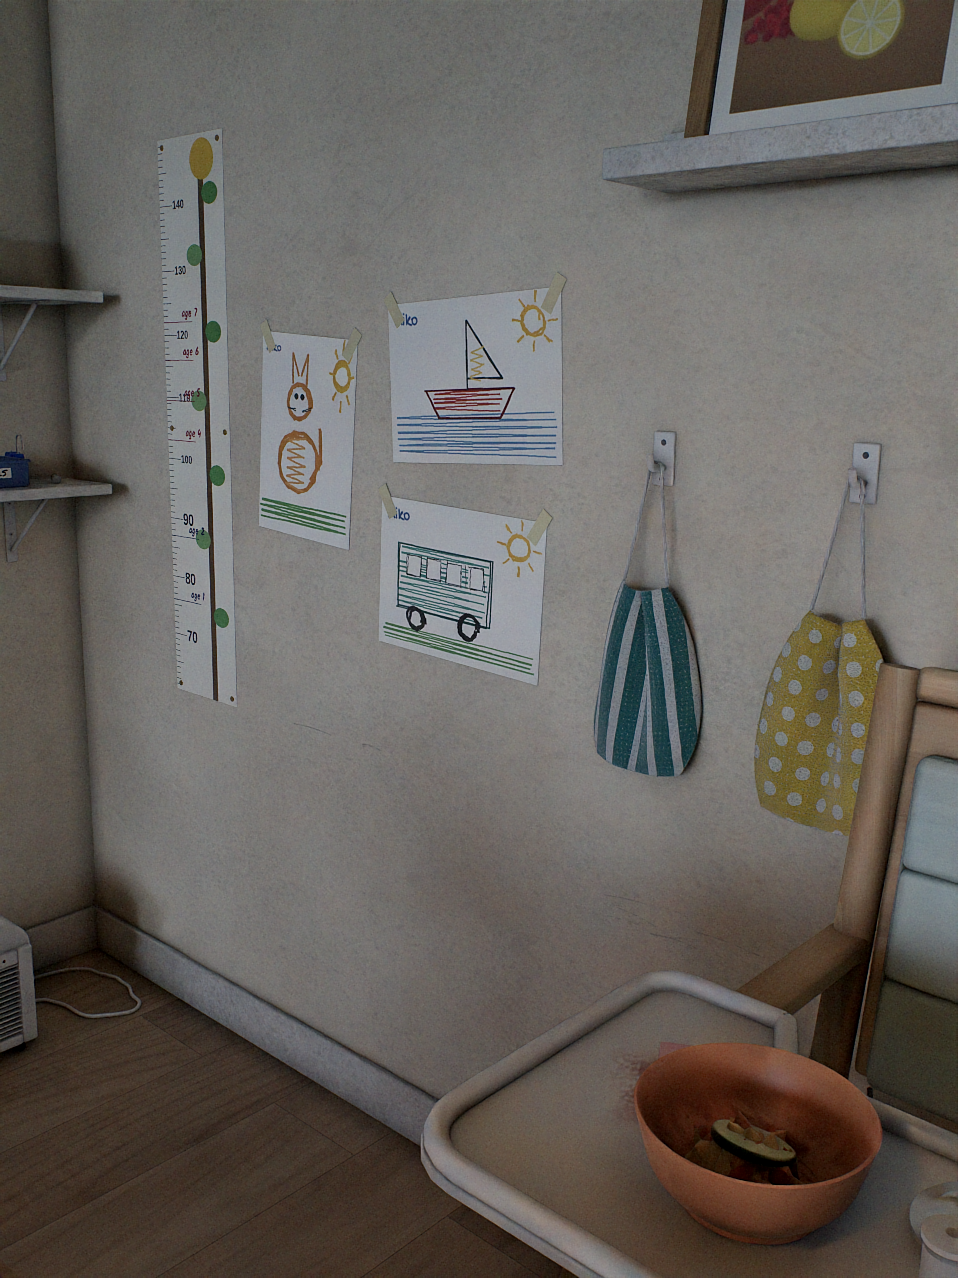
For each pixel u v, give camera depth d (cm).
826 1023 98.4
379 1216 168.1
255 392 184.6
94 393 215.3
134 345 204.6
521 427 150.2
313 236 170.7
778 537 128.8
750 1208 58.6
